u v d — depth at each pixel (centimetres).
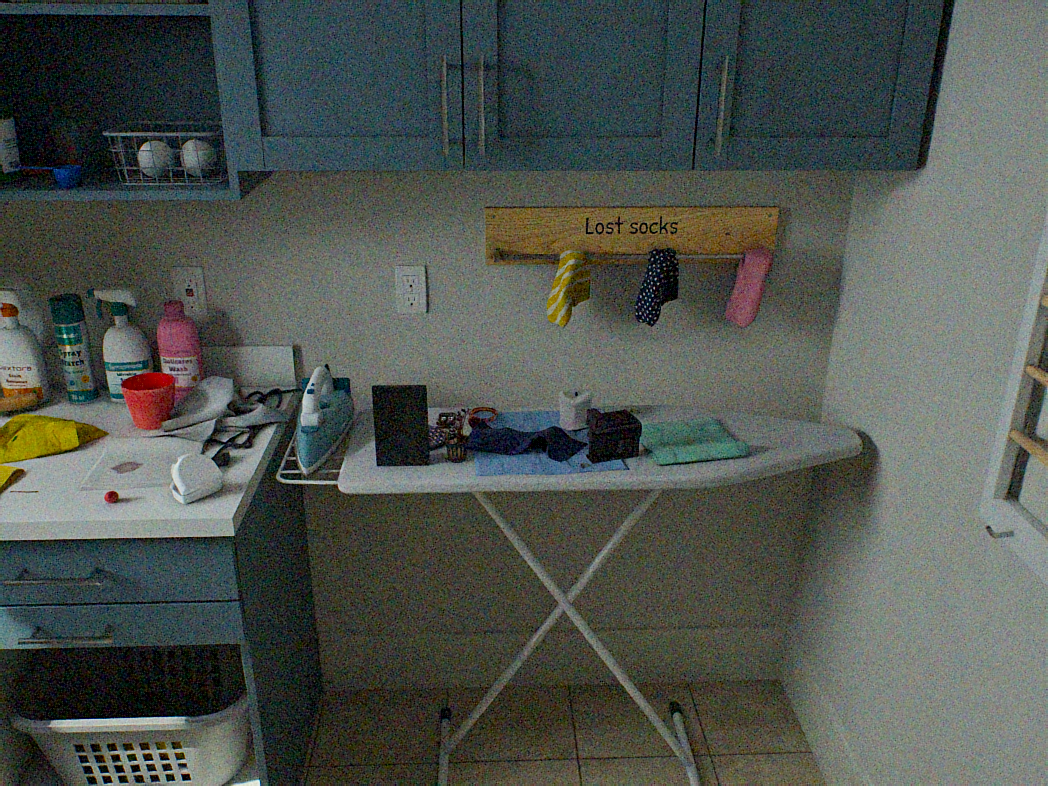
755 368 222.0
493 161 167.6
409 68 161.5
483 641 248.2
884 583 192.6
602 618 248.7
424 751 232.1
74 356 201.8
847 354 210.8
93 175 186.4
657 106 165.9
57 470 176.8
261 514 186.9
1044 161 136.1
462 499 232.5
